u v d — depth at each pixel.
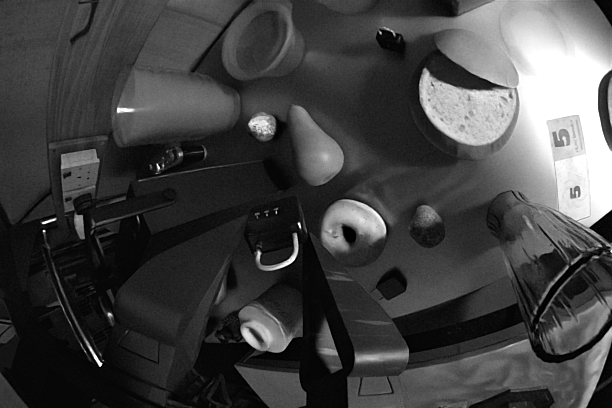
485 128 0.189
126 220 0.207
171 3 0.298
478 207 0.254
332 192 0.341
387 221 0.313
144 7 0.176
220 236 0.090
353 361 0.056
